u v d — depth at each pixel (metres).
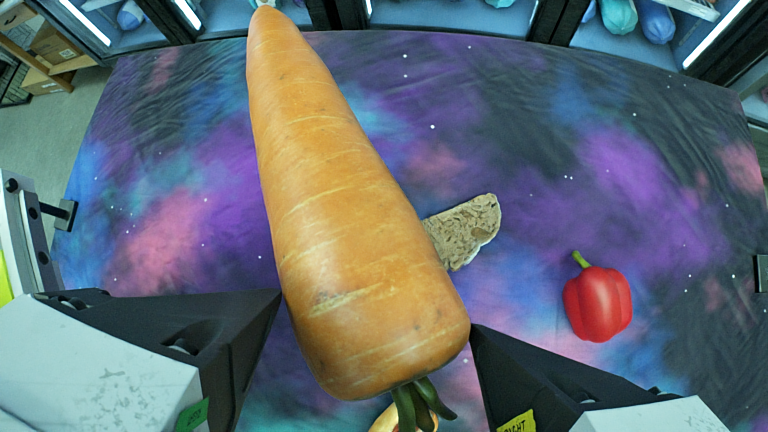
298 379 0.352
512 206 0.391
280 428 0.335
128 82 0.523
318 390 0.347
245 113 0.464
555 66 0.445
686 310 0.328
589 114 0.418
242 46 0.508
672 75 0.429
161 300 0.066
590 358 0.330
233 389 0.062
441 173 0.410
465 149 0.417
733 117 0.398
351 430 0.331
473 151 0.415
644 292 0.343
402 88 0.451
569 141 0.409
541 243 0.375
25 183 0.091
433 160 0.416
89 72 1.759
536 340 0.344
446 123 0.429
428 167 0.414
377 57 0.471
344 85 0.461
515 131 0.419
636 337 0.329
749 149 0.379
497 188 0.399
